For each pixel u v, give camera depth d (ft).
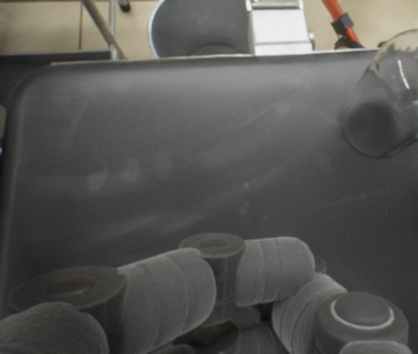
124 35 3.856
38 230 0.747
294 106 0.971
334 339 0.319
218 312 0.368
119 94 0.880
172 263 0.340
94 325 0.256
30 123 0.817
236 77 0.964
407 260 0.885
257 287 0.385
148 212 0.800
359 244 0.875
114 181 0.807
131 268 0.319
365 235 0.885
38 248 0.735
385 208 0.920
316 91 1.002
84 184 0.793
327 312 0.350
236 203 0.847
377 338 0.316
